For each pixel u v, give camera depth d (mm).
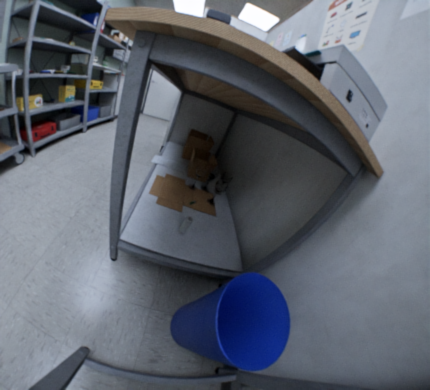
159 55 184
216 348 175
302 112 169
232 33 113
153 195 835
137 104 238
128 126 261
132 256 706
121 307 479
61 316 356
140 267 666
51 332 279
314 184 369
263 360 129
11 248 477
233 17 801
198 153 1226
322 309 142
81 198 924
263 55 118
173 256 550
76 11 846
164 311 504
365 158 119
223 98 901
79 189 984
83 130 1782
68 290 462
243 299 393
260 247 563
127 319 440
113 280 573
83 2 713
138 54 184
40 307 344
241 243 725
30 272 443
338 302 111
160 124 3259
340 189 219
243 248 687
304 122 176
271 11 762
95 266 601
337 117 116
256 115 887
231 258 594
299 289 261
